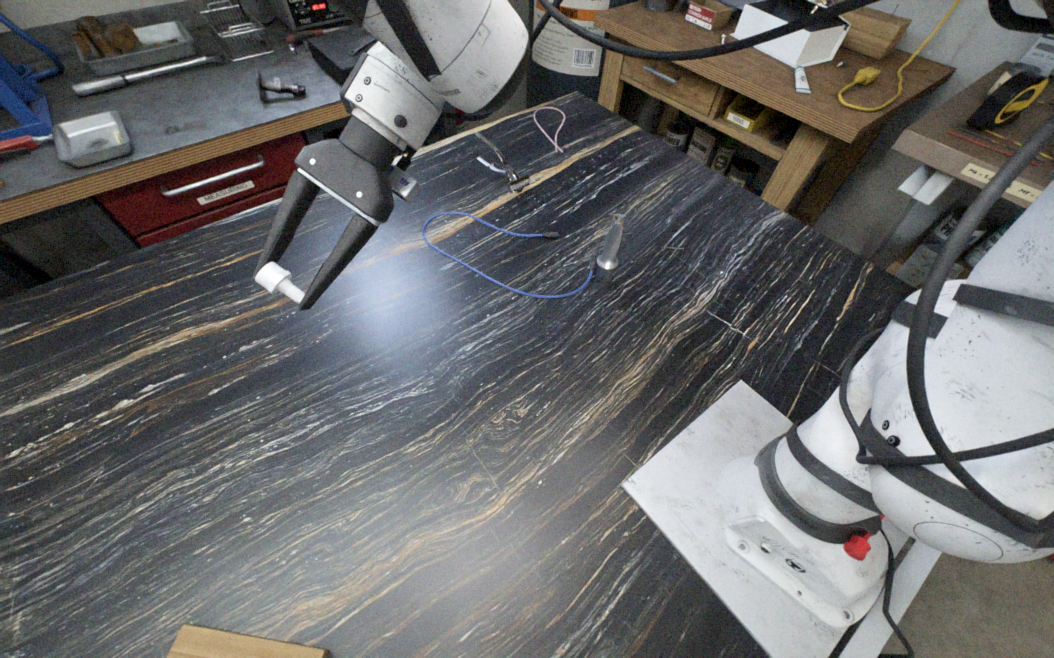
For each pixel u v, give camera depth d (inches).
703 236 38.85
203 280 34.33
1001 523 10.37
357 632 20.85
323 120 42.32
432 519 24.00
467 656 20.39
